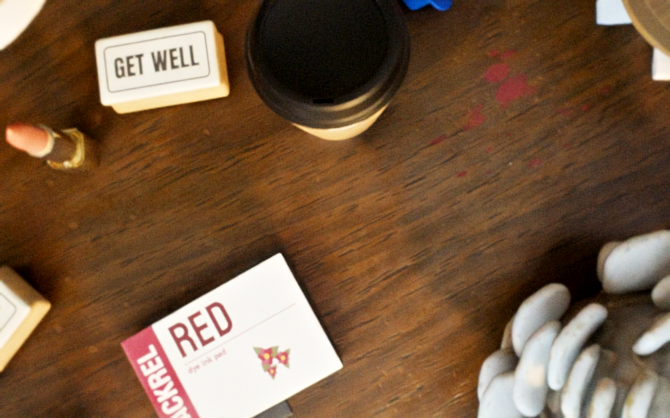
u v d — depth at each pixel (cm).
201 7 35.6
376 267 34.2
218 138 35.1
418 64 34.8
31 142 28.9
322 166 34.7
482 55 34.6
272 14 24.6
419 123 34.6
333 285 34.3
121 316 34.8
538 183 34.0
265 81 24.1
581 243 33.7
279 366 32.4
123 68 32.7
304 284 34.4
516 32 34.6
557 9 34.5
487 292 33.8
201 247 34.8
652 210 33.6
